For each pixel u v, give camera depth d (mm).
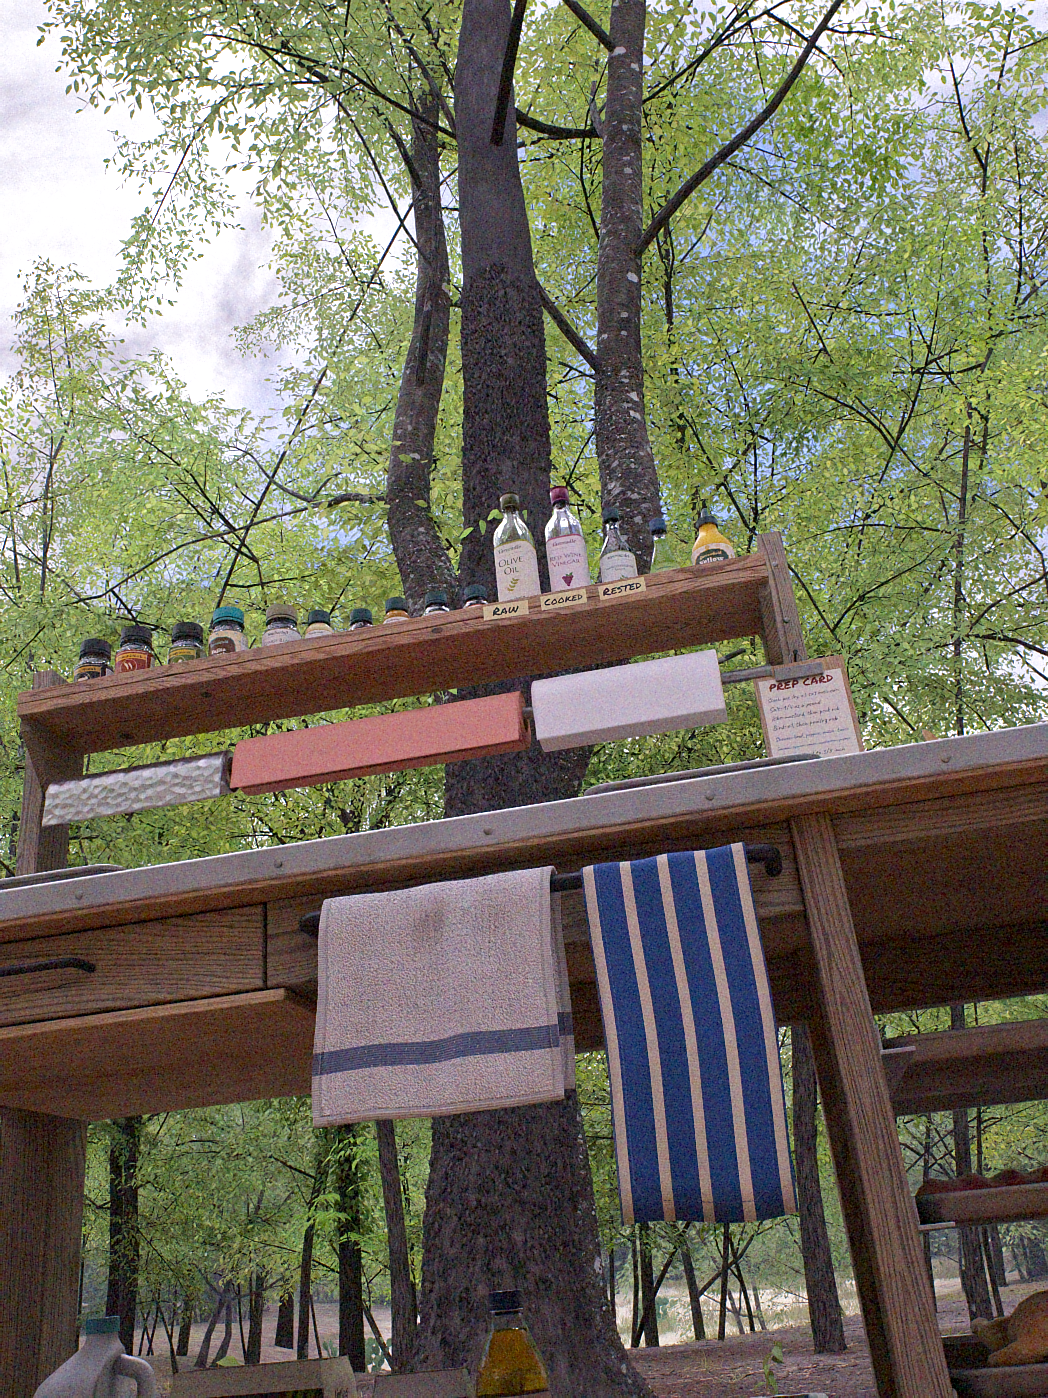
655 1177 988
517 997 1077
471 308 5372
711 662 1788
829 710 1773
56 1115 1775
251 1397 1508
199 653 2060
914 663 5985
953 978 1624
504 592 1942
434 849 1177
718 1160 980
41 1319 1661
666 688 1784
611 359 6336
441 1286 3720
